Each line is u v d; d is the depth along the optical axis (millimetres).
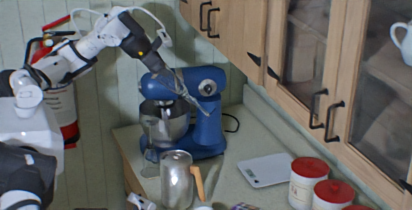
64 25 2206
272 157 2274
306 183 1953
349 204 1843
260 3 1650
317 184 1904
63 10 2179
